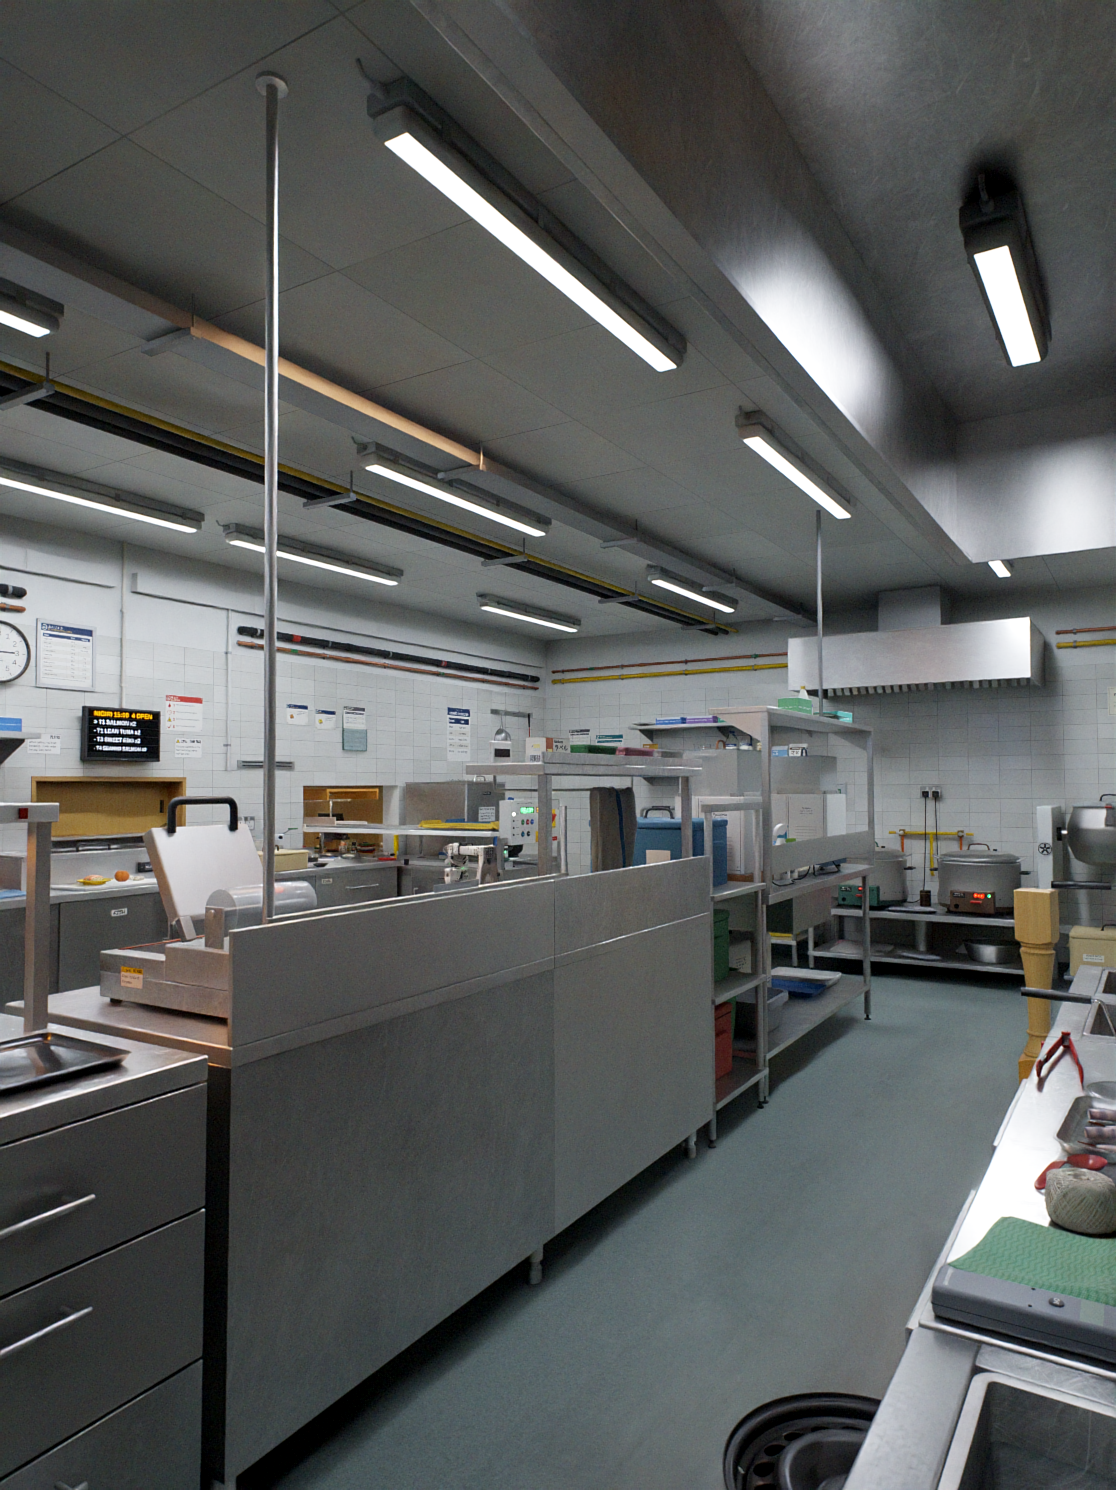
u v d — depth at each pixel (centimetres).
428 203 222.6
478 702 796.0
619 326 263.6
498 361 304.5
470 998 226.3
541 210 222.4
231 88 186.6
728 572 606.1
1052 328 231.5
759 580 630.3
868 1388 212.1
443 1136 216.7
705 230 130.6
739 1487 160.3
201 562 568.5
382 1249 199.3
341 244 239.2
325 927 187.5
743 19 138.2
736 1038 424.4
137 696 530.9
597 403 338.0
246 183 215.4
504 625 801.3
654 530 505.7
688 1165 334.7
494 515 445.6
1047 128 161.6
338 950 190.3
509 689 834.5
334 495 415.2
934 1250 274.1
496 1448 193.3
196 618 564.6
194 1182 161.1
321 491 408.9
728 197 138.0
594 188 107.2
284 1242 177.5
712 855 355.5
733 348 296.3
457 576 614.1
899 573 612.1
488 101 190.0
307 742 635.3
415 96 185.1
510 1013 239.9
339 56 178.5
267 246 182.8
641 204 110.2
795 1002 494.3
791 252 161.7
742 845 409.5
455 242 238.4
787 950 759.6
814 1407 177.5
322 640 640.9
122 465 401.9
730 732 772.6
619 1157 285.4
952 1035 507.4
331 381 319.1
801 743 759.3
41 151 205.1
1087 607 659.6
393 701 707.6
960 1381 82.3
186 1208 159.7
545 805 262.8
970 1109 392.2
